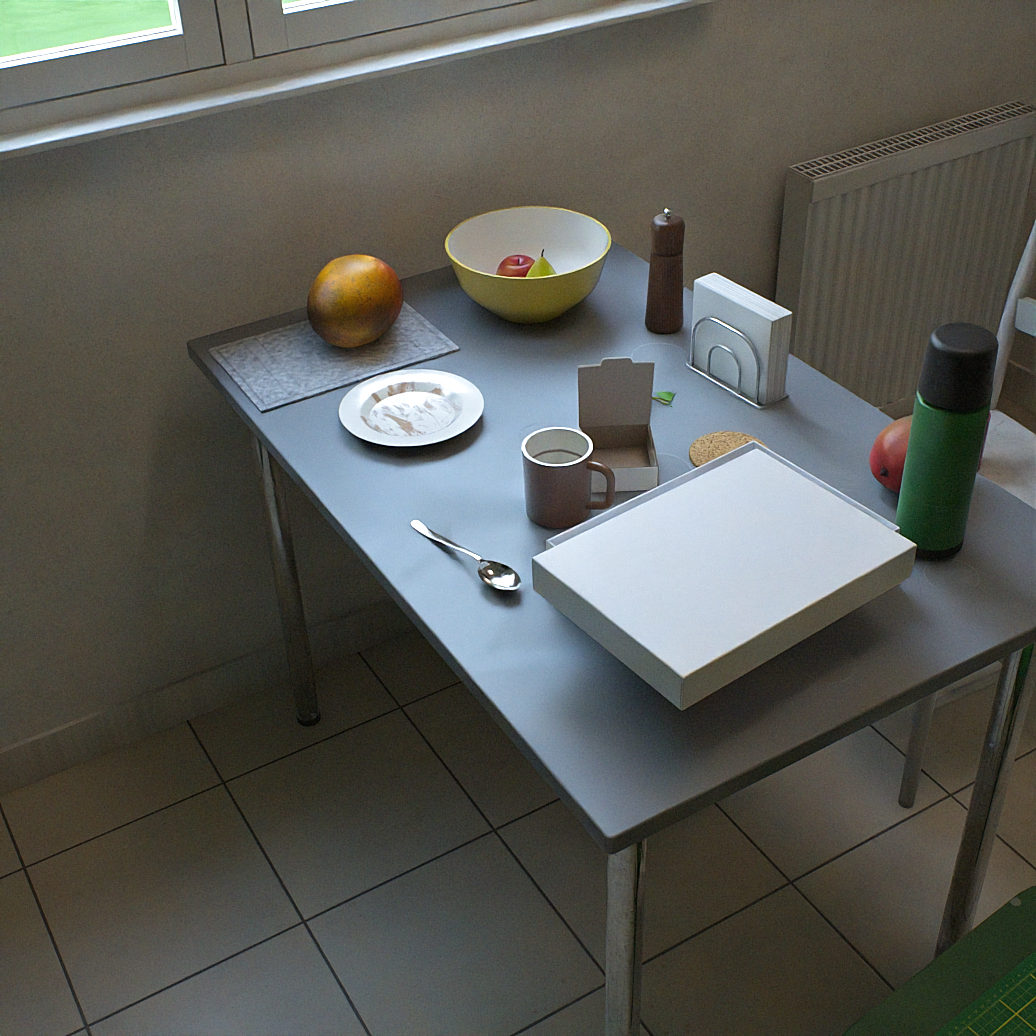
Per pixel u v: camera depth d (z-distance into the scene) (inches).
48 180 73.15
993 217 108.47
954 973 57.86
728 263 101.70
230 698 97.30
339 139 80.59
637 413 68.11
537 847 86.45
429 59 79.26
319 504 67.01
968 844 71.45
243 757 93.38
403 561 62.64
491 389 74.40
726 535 56.25
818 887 83.40
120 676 91.92
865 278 104.25
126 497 85.26
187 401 84.08
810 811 88.15
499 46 81.15
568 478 62.45
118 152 74.31
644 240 96.42
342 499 66.65
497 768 91.88
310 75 77.42
